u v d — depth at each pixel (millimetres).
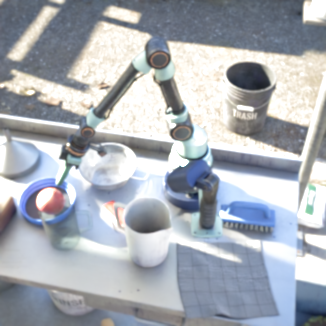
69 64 3635
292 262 1462
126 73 1275
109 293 1392
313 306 2214
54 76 3533
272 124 3174
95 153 1711
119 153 1719
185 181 935
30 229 1546
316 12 2542
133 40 3858
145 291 1397
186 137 1429
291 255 1479
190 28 3979
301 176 2174
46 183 1664
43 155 1773
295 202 1621
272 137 3089
